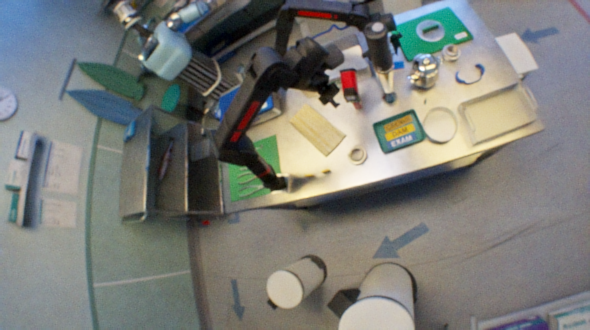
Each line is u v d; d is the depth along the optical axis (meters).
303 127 0.933
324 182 0.847
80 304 1.039
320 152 0.882
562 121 0.962
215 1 1.330
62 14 1.291
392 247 1.418
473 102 0.639
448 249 1.234
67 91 1.322
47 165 1.127
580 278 0.706
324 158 0.869
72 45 1.407
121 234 1.577
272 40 2.431
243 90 0.435
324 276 1.574
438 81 0.716
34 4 1.035
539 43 1.096
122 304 1.335
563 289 0.750
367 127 0.814
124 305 1.346
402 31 0.803
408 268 1.330
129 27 1.149
